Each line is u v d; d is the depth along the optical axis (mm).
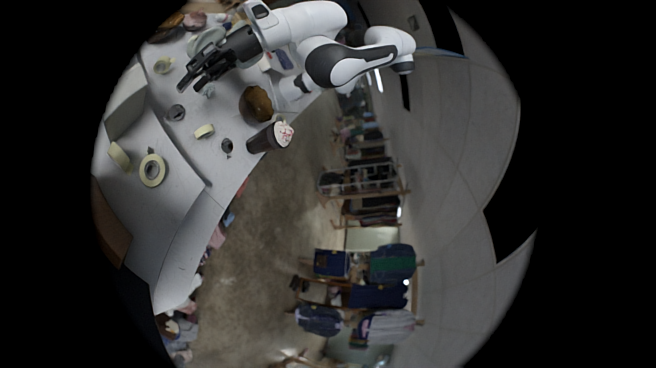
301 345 1720
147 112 80
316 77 191
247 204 1357
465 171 853
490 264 324
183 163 182
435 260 1534
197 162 260
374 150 4266
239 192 1081
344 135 4624
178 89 107
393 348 1956
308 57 167
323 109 4467
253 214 1422
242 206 1291
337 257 2049
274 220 1748
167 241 136
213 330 583
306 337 1956
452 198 1182
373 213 3038
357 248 5174
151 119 95
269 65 442
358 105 8308
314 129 3412
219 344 535
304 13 91
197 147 257
